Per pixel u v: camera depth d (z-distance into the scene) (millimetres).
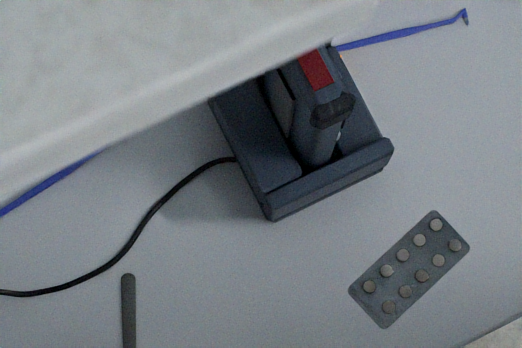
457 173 966
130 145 969
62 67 234
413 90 975
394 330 951
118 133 247
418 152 968
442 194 964
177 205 963
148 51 235
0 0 236
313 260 958
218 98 910
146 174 966
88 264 957
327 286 955
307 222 961
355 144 923
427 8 983
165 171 966
